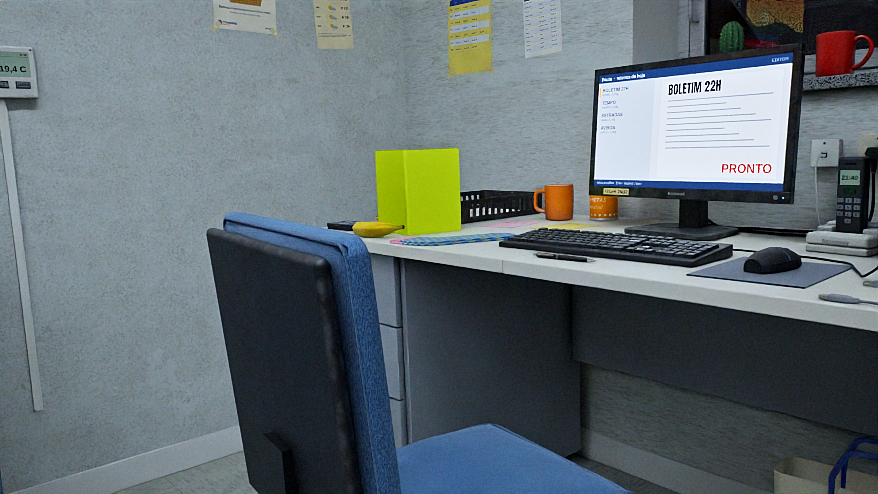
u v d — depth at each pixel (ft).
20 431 6.472
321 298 2.346
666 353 6.197
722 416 6.218
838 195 4.374
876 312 2.963
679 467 6.581
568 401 7.017
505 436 4.260
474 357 6.129
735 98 4.940
